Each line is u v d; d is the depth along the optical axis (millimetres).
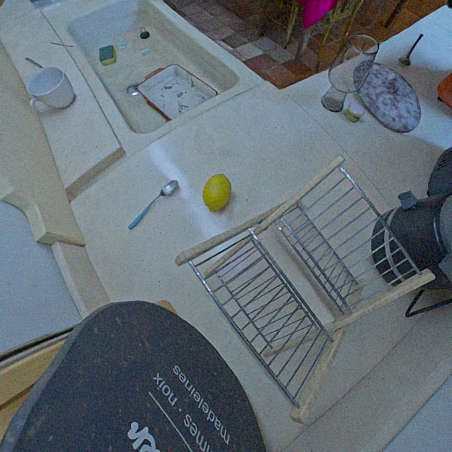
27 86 445
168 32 734
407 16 1976
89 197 450
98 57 790
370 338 366
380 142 481
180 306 391
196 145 477
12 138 351
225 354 367
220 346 371
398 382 291
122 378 170
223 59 588
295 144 476
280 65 1735
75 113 505
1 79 452
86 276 362
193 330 348
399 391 279
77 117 500
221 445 204
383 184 451
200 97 694
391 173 458
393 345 360
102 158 462
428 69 558
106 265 411
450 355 277
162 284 402
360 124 495
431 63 565
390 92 491
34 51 583
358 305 385
